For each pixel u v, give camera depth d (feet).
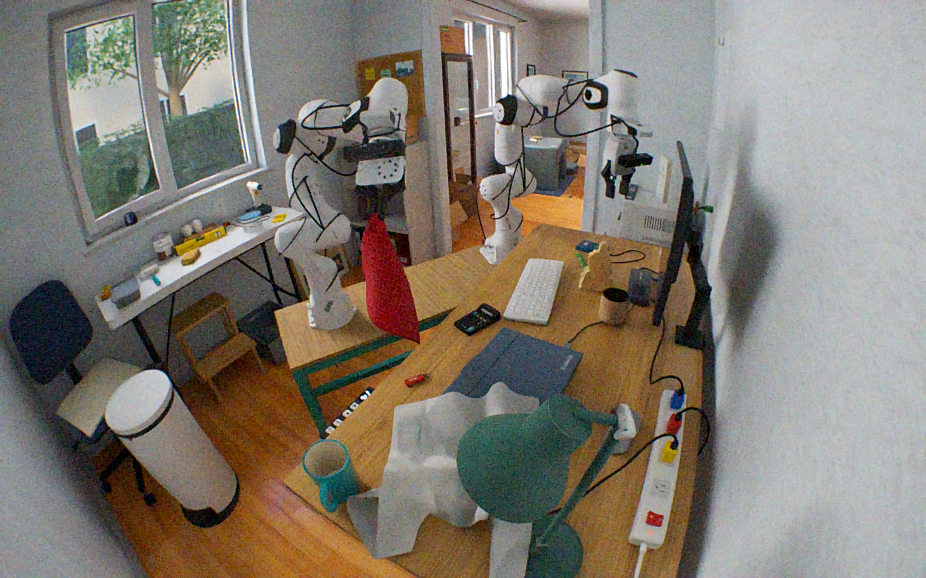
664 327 3.079
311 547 3.513
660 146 5.712
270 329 7.281
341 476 1.741
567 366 2.692
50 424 2.921
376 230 2.380
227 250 4.971
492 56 14.288
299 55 6.495
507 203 4.813
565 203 13.397
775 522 0.875
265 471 4.425
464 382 2.615
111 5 2.870
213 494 3.591
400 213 9.322
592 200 6.815
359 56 7.744
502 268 4.190
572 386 2.606
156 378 3.282
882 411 0.510
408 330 2.589
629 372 2.671
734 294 2.587
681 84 4.983
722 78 3.852
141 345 4.979
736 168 3.047
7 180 2.220
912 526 0.206
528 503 0.941
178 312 5.625
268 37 5.694
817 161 1.189
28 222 2.738
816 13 0.891
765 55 1.887
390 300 2.474
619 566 1.431
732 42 3.027
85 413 3.037
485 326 3.260
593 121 6.089
